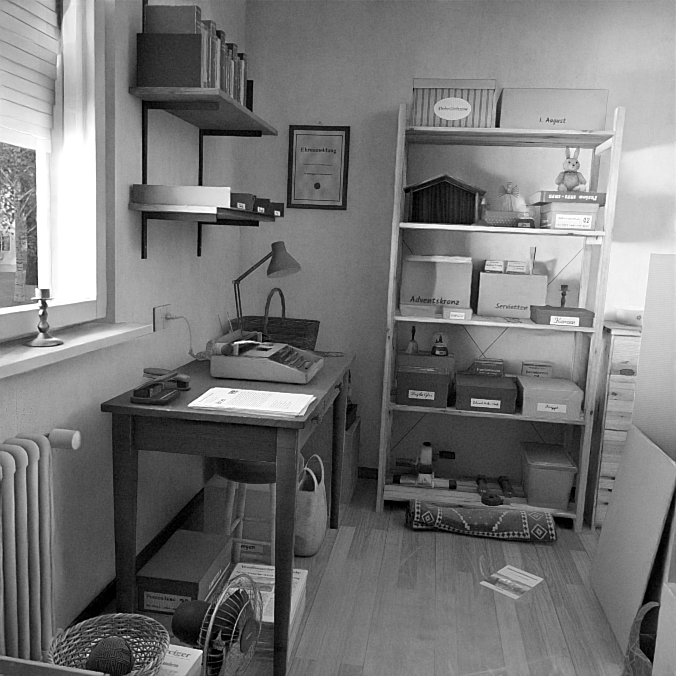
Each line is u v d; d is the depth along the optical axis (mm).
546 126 2755
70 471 1915
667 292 2280
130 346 2243
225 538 2196
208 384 2084
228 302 3281
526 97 2751
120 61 2045
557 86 3082
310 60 3227
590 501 2993
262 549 2571
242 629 1649
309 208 3310
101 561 2140
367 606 2248
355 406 3258
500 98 2848
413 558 2608
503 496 3088
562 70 3070
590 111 2723
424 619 2186
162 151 2394
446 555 2647
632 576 2045
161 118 2367
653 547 1936
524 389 2885
